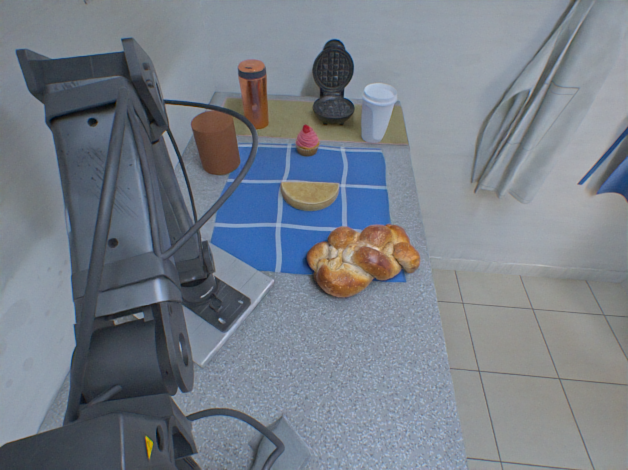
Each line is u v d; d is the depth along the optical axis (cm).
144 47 71.2
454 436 49.8
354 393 53.6
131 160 24.4
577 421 133.8
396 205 80.7
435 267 179.5
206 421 50.9
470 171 133.3
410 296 64.8
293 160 91.5
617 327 159.4
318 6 96.1
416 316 62.2
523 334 157.0
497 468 123.8
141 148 23.2
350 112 98.9
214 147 80.8
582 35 89.8
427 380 54.9
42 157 47.7
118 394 20.8
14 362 45.6
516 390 141.2
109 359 20.8
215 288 61.8
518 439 129.7
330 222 76.8
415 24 97.3
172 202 41.7
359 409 52.1
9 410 45.4
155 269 22.0
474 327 159.2
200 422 50.8
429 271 68.6
